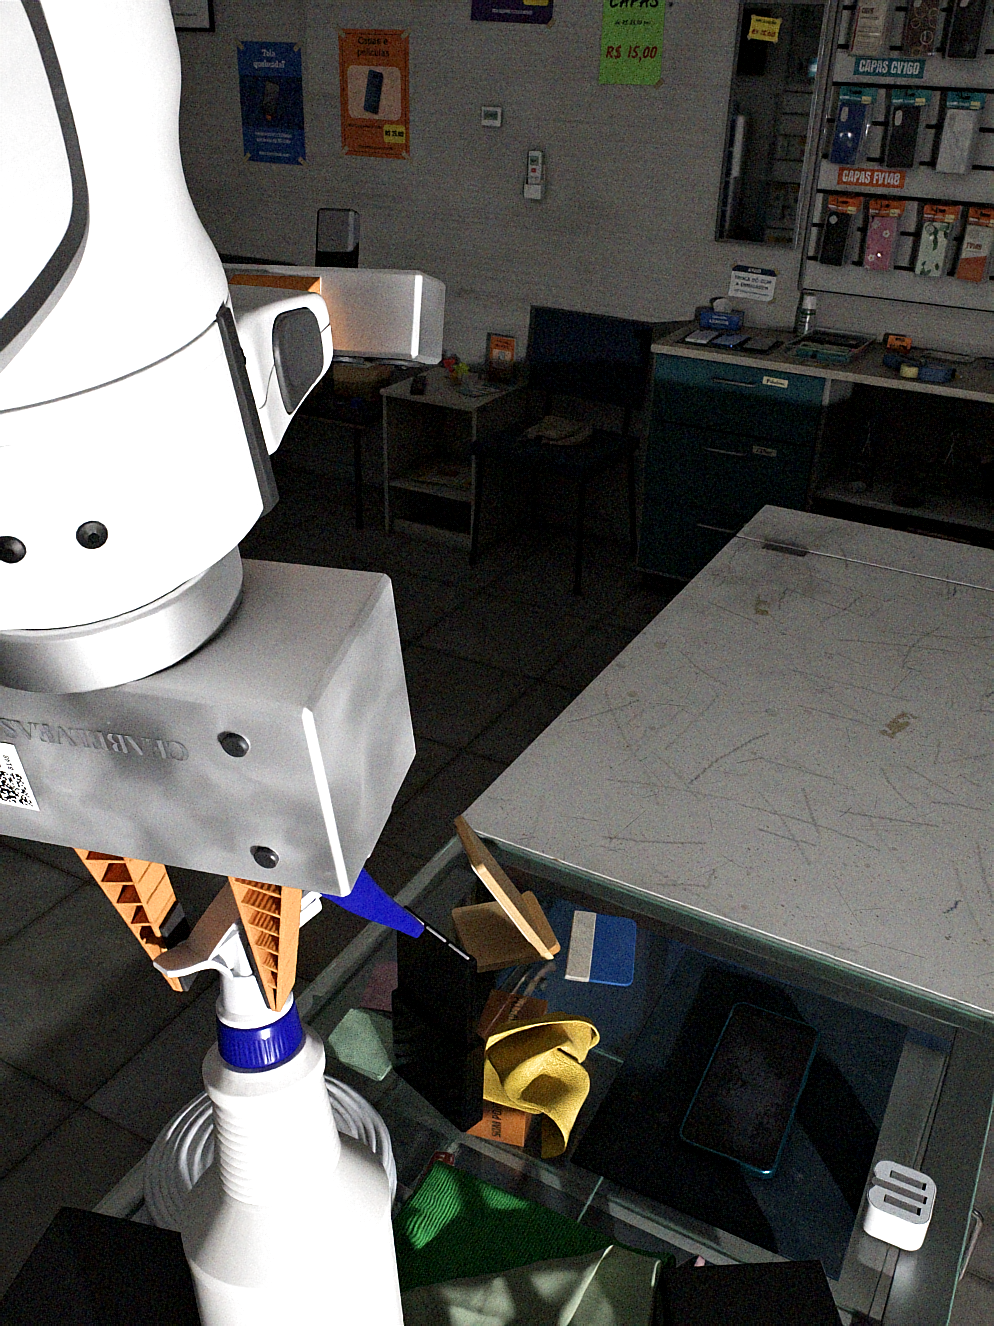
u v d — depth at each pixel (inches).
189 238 8.65
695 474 145.59
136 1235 22.26
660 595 157.18
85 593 8.85
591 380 159.40
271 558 164.69
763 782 51.42
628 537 172.92
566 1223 31.32
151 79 7.68
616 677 59.56
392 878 102.93
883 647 63.35
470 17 152.67
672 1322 27.95
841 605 67.99
